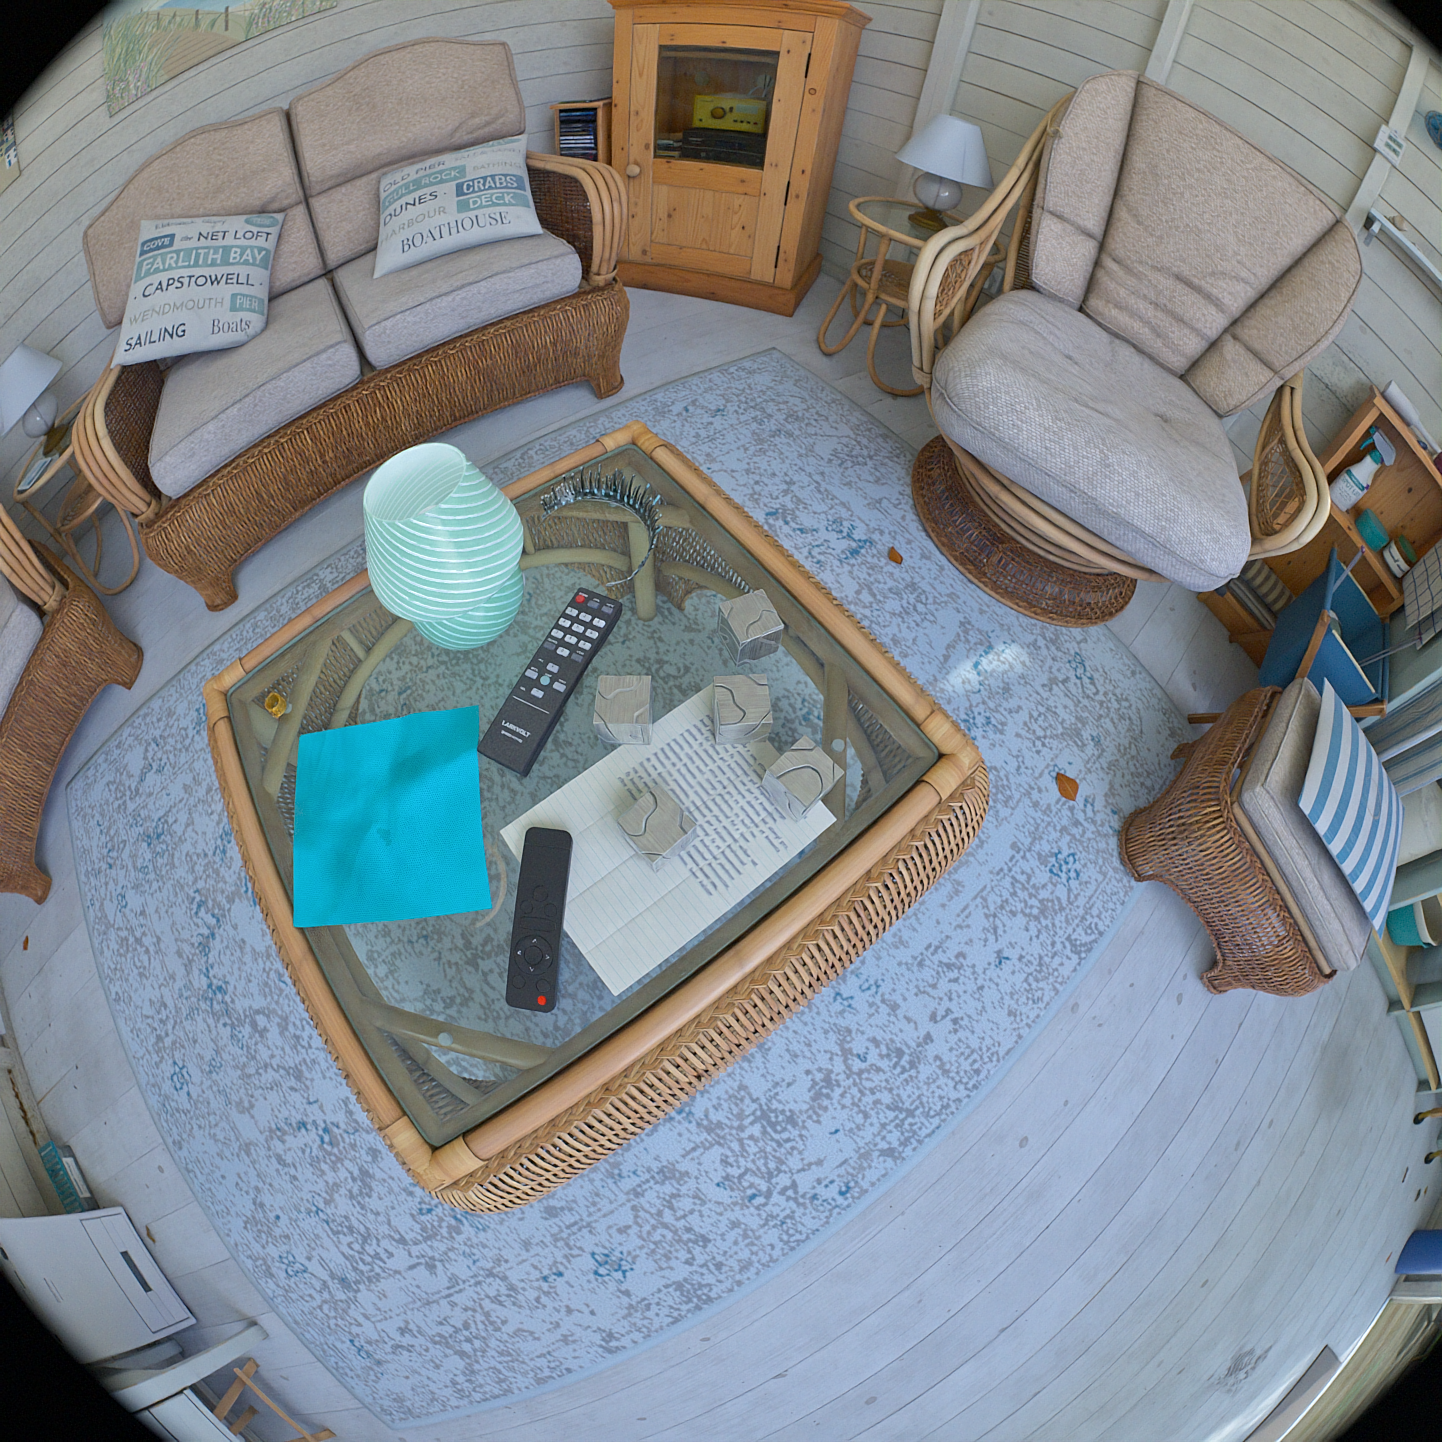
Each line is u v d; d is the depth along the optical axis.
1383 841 0.523
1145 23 0.447
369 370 0.895
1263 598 1.141
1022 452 0.760
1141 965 0.853
